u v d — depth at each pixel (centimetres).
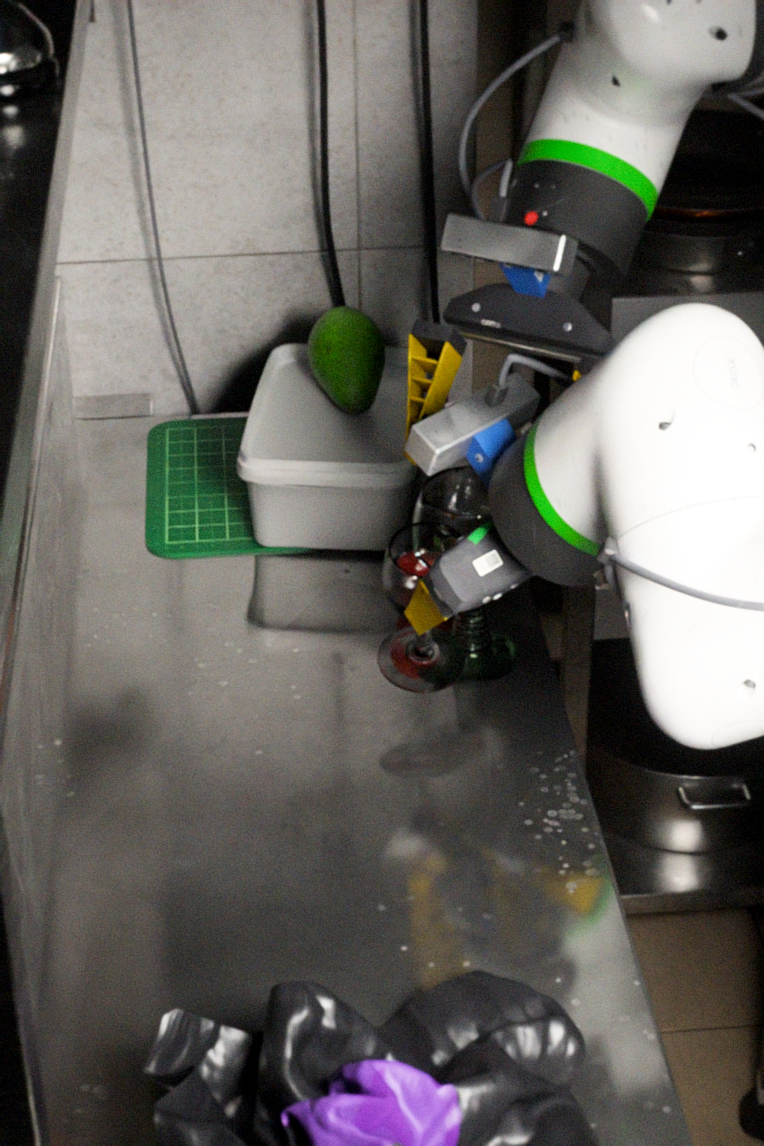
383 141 176.7
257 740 138.9
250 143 175.7
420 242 182.2
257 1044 109.3
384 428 163.4
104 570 158.8
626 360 103.1
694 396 100.9
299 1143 99.4
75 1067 112.4
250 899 124.5
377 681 144.9
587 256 137.1
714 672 97.3
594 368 106.6
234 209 178.9
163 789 134.3
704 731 99.9
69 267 180.4
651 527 100.2
